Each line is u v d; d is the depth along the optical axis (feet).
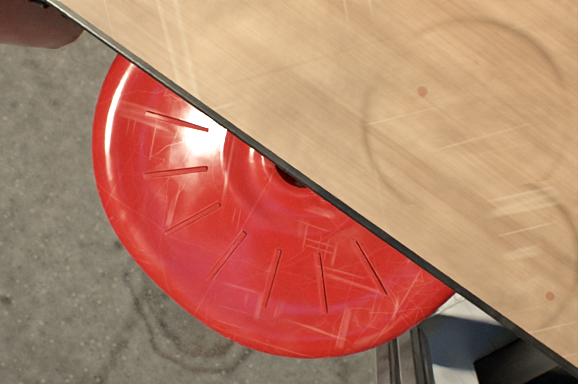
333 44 1.250
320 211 2.326
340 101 1.266
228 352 4.043
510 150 1.262
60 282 4.035
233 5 1.249
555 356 1.323
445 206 1.285
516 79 1.241
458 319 3.415
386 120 1.266
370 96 1.261
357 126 1.271
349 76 1.257
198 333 4.035
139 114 2.308
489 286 1.305
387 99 1.260
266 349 2.413
